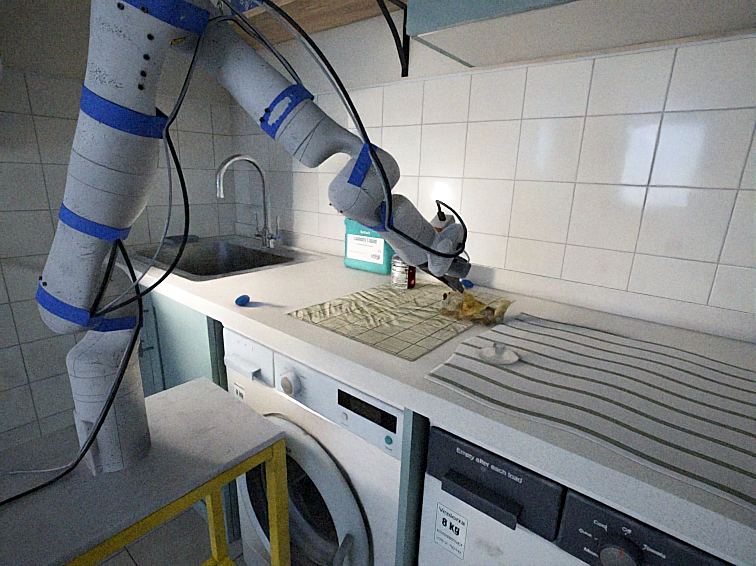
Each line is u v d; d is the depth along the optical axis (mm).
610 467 428
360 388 732
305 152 496
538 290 1043
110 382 594
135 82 436
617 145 883
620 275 930
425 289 1085
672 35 779
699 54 769
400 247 617
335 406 786
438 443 638
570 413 525
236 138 1776
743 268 790
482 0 729
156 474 626
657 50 808
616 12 685
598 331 821
